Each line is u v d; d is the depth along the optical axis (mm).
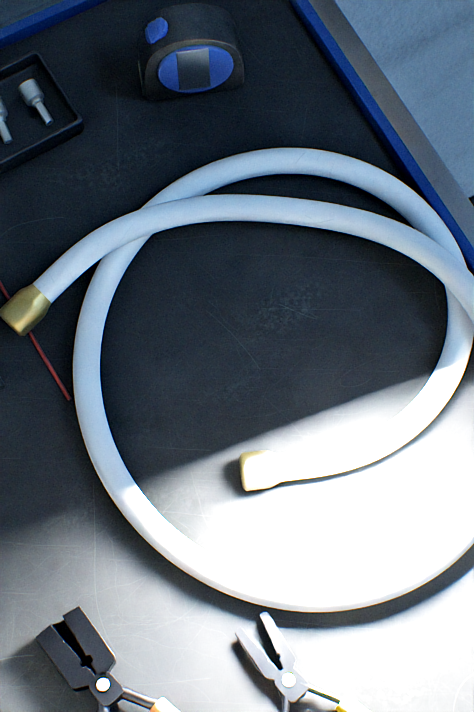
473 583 999
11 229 1104
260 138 1129
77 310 1078
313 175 1117
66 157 1126
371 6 1547
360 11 1545
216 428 1043
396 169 1118
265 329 1070
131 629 991
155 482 1029
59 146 1130
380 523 1015
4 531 1017
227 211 1082
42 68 1148
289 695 965
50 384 1057
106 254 1068
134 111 1140
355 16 1548
